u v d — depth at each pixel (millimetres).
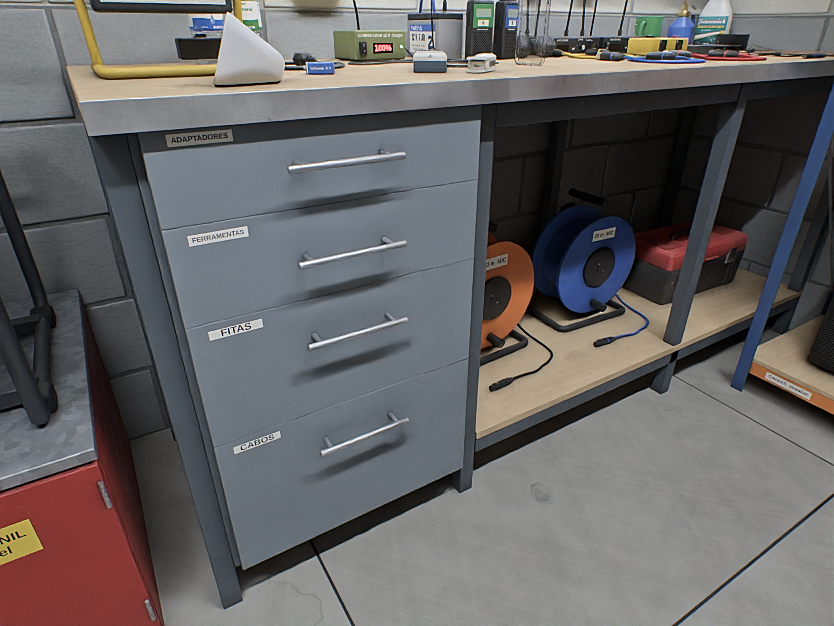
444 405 1058
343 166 703
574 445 1392
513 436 1423
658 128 2009
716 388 1613
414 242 858
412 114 764
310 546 1120
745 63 1122
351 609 999
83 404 823
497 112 869
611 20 1681
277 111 652
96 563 805
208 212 671
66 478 728
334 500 1003
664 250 1668
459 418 1100
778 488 1264
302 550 1112
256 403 824
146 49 1080
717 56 1297
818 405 1422
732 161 1943
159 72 769
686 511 1203
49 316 1015
